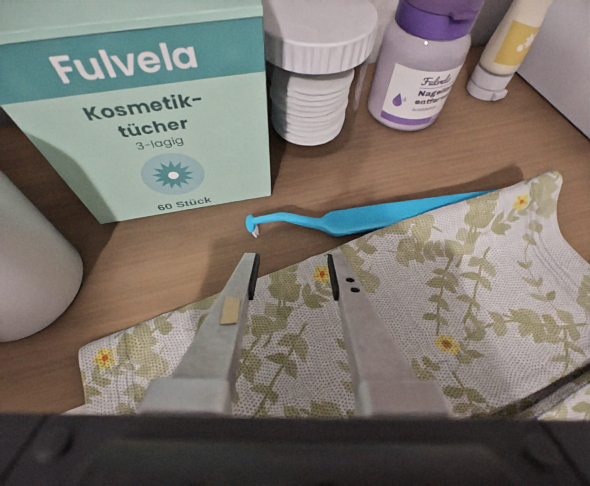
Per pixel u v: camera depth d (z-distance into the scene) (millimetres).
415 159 248
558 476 60
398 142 258
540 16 233
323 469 51
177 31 128
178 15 124
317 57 179
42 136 154
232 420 71
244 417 72
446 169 244
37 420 71
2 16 122
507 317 182
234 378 106
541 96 290
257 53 143
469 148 255
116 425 70
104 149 167
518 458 63
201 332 111
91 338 179
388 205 208
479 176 240
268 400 160
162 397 85
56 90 137
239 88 155
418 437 67
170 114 159
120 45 128
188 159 185
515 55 250
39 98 139
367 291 189
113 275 198
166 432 69
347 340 116
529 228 202
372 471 51
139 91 146
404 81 228
